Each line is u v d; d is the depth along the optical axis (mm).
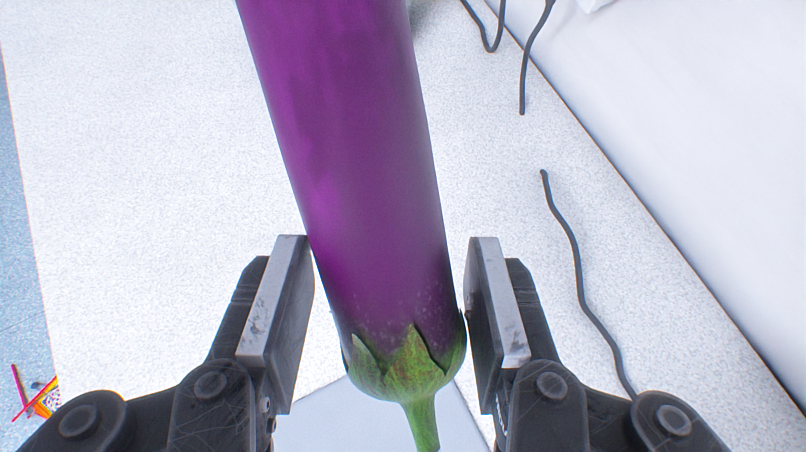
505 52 535
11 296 1388
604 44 416
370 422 385
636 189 469
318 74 92
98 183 488
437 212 102
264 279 91
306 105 93
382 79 94
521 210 457
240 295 93
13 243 1457
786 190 311
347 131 92
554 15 465
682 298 417
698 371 393
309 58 92
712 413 379
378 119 93
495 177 472
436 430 106
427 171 100
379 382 96
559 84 514
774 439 370
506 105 506
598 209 454
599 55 429
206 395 68
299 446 380
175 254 453
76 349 421
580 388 72
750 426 374
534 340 86
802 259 324
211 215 468
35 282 1403
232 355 81
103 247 459
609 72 427
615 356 393
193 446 63
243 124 510
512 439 65
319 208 95
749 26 284
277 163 489
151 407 72
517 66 526
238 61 545
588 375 395
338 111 92
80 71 550
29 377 1292
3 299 1385
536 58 534
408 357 93
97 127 517
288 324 89
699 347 400
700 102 346
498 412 81
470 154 484
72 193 485
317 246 99
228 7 580
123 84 539
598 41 421
